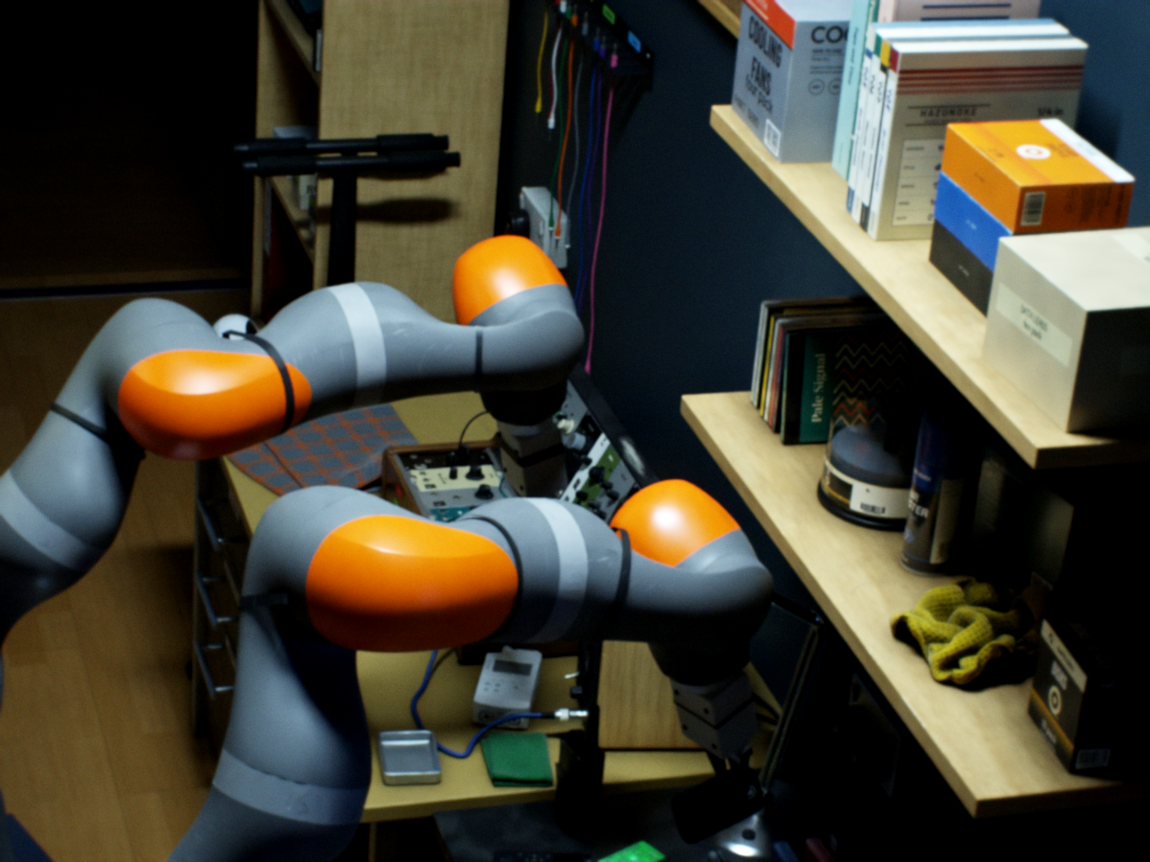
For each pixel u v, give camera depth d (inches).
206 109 260.07
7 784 176.47
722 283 143.53
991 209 93.59
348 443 159.07
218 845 93.77
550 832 124.86
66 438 112.31
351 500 93.81
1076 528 101.44
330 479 154.48
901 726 121.07
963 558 106.77
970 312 94.85
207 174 261.61
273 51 196.24
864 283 98.08
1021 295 88.55
